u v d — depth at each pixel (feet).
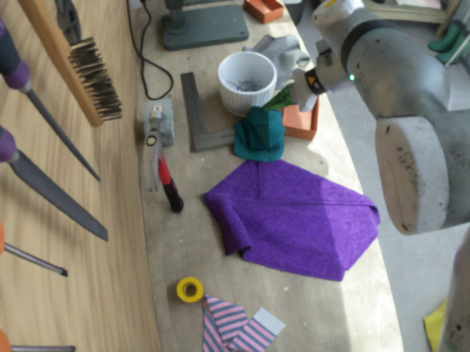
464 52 7.681
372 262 2.652
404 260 5.521
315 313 2.482
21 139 0.933
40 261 0.742
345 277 2.604
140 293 2.177
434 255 5.534
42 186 0.841
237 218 2.686
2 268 0.702
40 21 0.822
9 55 0.661
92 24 1.898
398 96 0.921
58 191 0.944
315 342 2.378
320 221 2.780
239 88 3.356
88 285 1.303
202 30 3.689
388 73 0.972
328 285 2.579
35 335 0.767
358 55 1.205
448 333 0.883
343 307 2.496
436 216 0.724
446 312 0.928
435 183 0.694
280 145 2.992
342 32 1.440
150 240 2.740
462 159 0.677
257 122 2.868
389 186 0.880
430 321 4.772
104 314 1.399
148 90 3.414
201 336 2.408
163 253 2.695
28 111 0.999
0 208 0.755
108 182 1.944
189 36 3.644
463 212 0.710
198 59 3.601
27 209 0.916
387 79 0.971
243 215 2.786
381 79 0.995
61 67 1.004
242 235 2.597
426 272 5.399
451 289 0.888
